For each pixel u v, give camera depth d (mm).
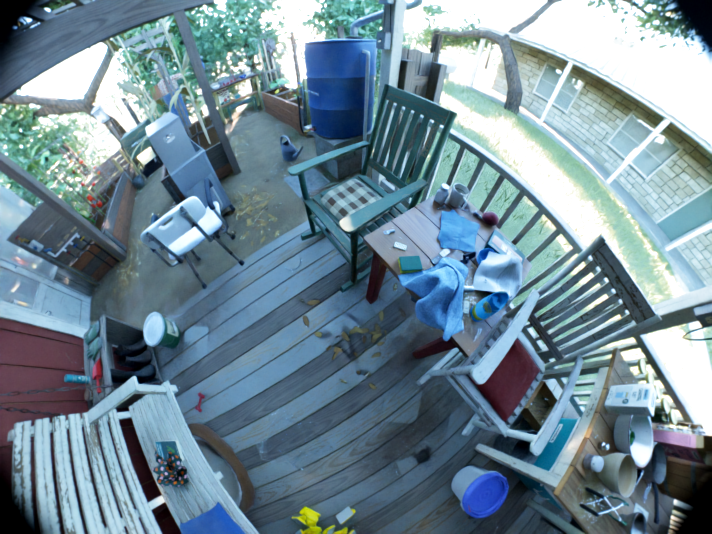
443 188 866
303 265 1554
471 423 957
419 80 1092
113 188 1698
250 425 1003
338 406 1108
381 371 1216
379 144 1165
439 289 662
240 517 411
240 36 2223
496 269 723
